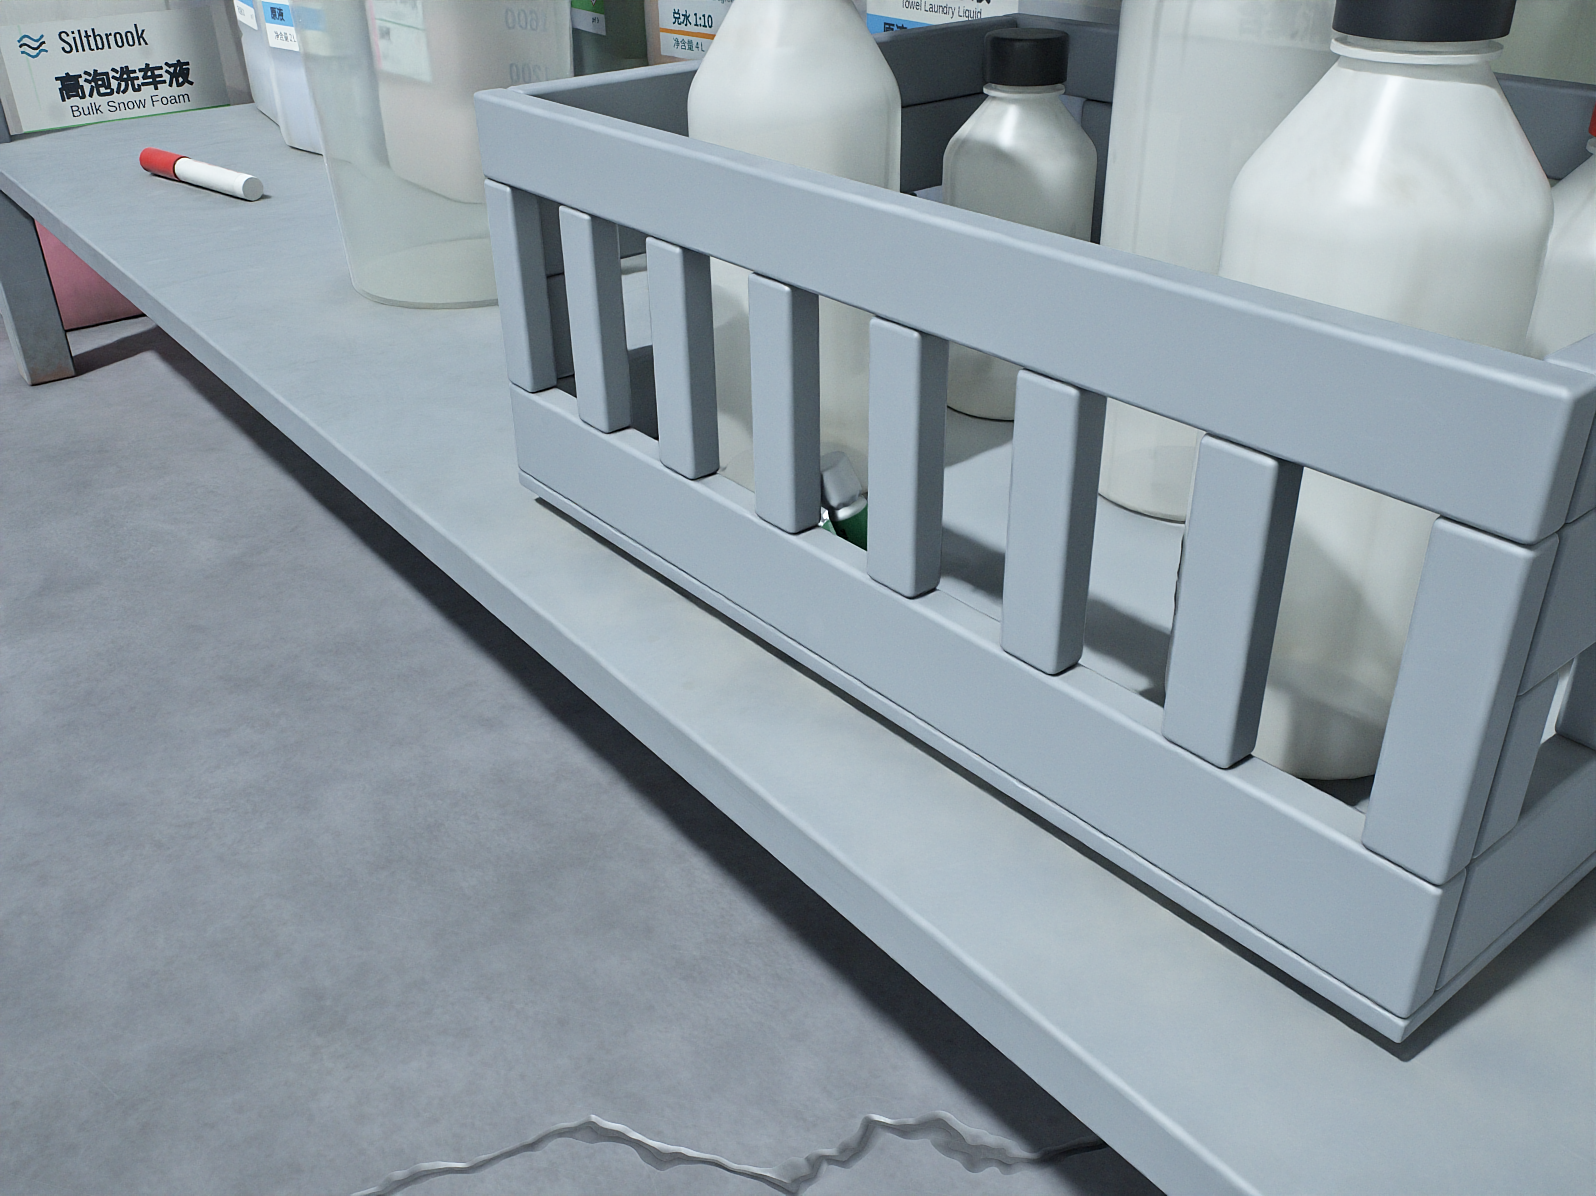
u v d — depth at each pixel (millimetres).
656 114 500
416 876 657
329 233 884
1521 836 289
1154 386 284
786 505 400
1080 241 299
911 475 353
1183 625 299
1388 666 339
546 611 468
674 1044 566
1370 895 283
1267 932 308
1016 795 361
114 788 721
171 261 836
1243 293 266
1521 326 308
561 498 512
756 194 365
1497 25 286
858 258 342
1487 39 286
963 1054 559
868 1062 556
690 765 411
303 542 956
